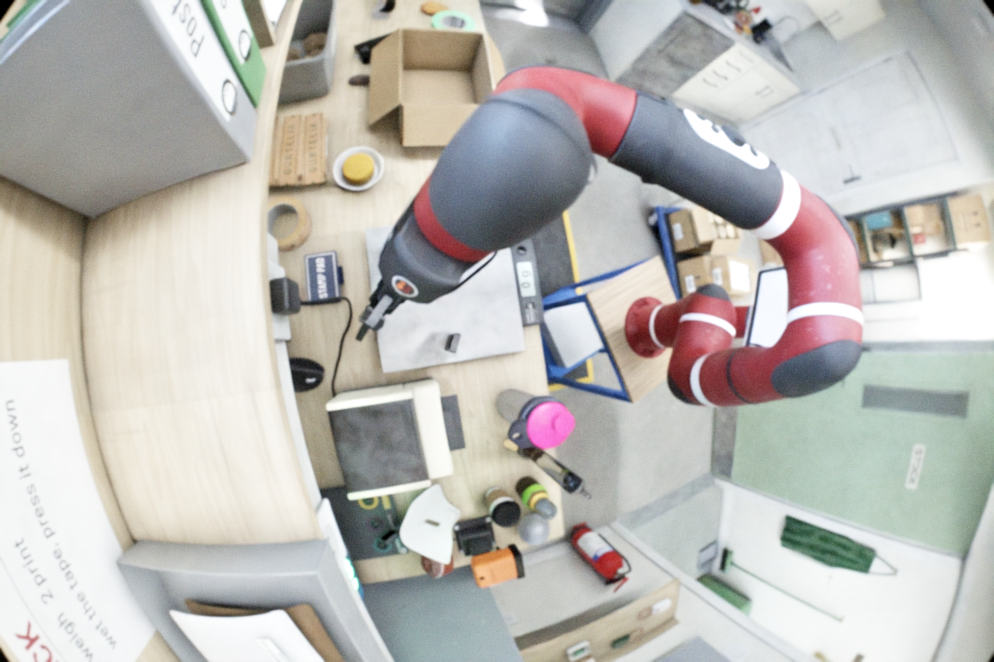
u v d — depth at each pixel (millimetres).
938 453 551
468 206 194
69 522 88
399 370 623
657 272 1023
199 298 207
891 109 911
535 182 173
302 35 563
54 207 103
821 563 1181
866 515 883
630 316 972
